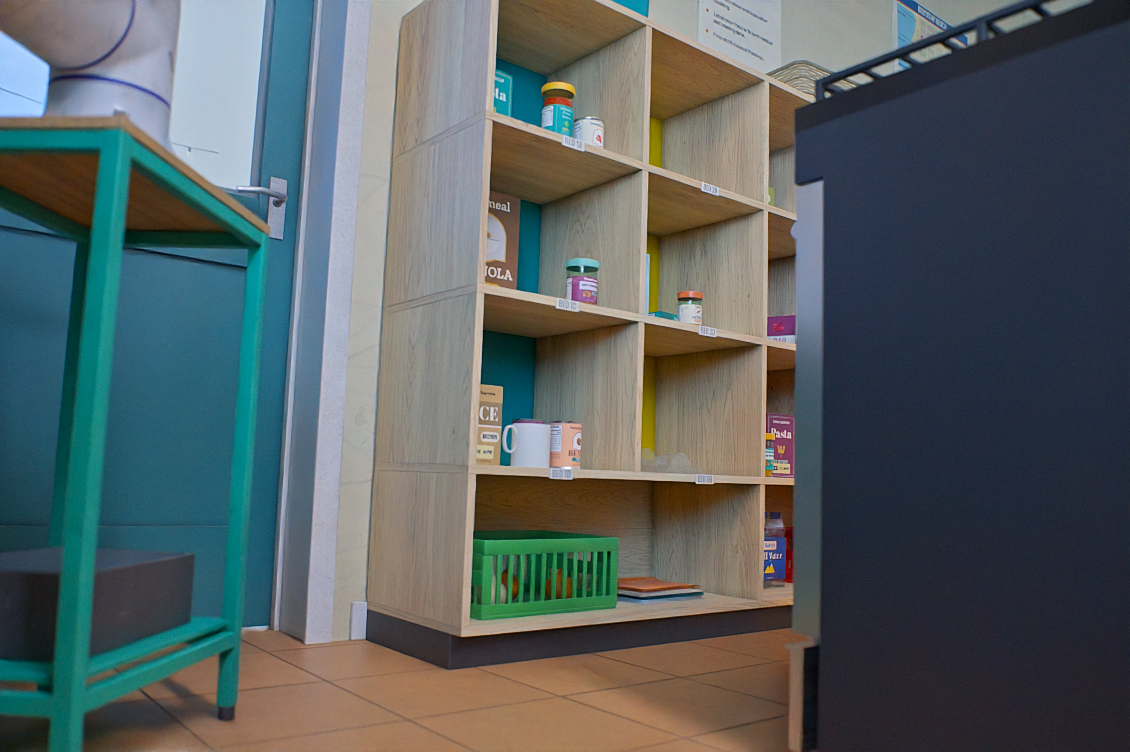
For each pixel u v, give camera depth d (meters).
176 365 2.031
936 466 1.060
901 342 1.113
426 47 2.065
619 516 2.519
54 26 1.045
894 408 1.112
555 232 2.351
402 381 2.000
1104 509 0.906
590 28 2.174
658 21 2.774
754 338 2.324
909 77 1.136
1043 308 0.975
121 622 1.102
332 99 2.147
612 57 2.235
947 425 1.053
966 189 1.061
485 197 1.821
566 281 2.092
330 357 2.018
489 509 2.248
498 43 2.267
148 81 1.192
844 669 1.133
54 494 1.374
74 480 0.944
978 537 1.010
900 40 3.668
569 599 1.972
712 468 2.439
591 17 2.121
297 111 2.235
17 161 1.101
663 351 2.534
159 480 1.993
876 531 1.116
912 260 1.110
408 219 2.051
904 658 1.069
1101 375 0.921
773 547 2.566
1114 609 0.889
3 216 1.817
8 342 1.822
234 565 1.353
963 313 1.050
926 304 1.090
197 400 2.056
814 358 1.221
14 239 1.839
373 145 2.131
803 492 1.215
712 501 2.427
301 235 2.192
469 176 1.860
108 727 1.268
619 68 2.210
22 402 1.832
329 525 1.992
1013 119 1.021
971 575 1.013
